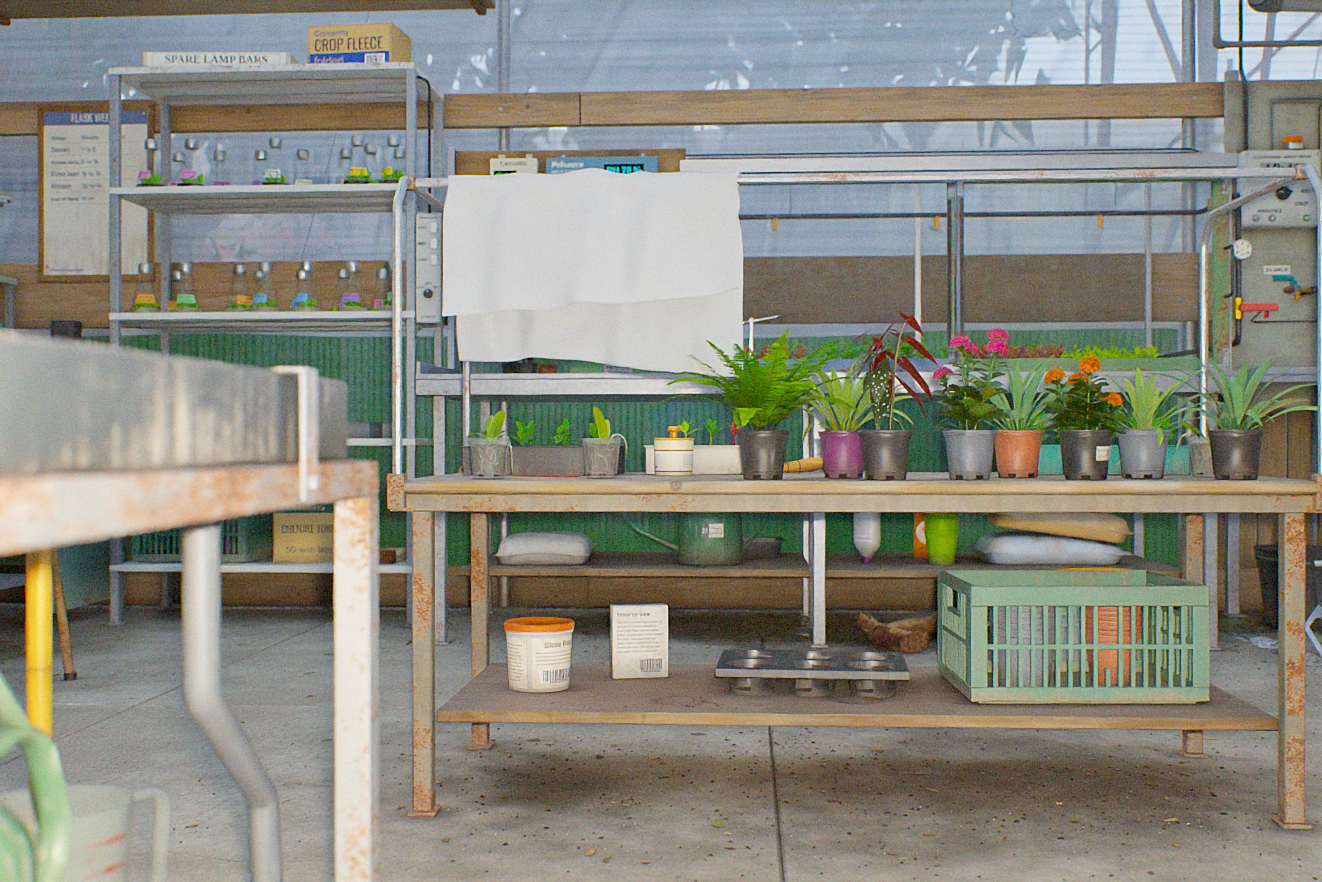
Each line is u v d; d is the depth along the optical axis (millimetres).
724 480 2294
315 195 4739
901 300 5008
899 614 4952
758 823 2263
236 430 903
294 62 4868
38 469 652
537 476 2539
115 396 729
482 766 2661
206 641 1073
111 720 3099
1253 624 4667
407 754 2763
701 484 2255
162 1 4910
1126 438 2356
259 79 4775
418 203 4904
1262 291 4878
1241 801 2393
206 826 2249
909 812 2328
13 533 607
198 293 5162
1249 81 4880
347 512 1185
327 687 3510
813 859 2069
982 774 2591
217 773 2606
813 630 4186
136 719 3110
